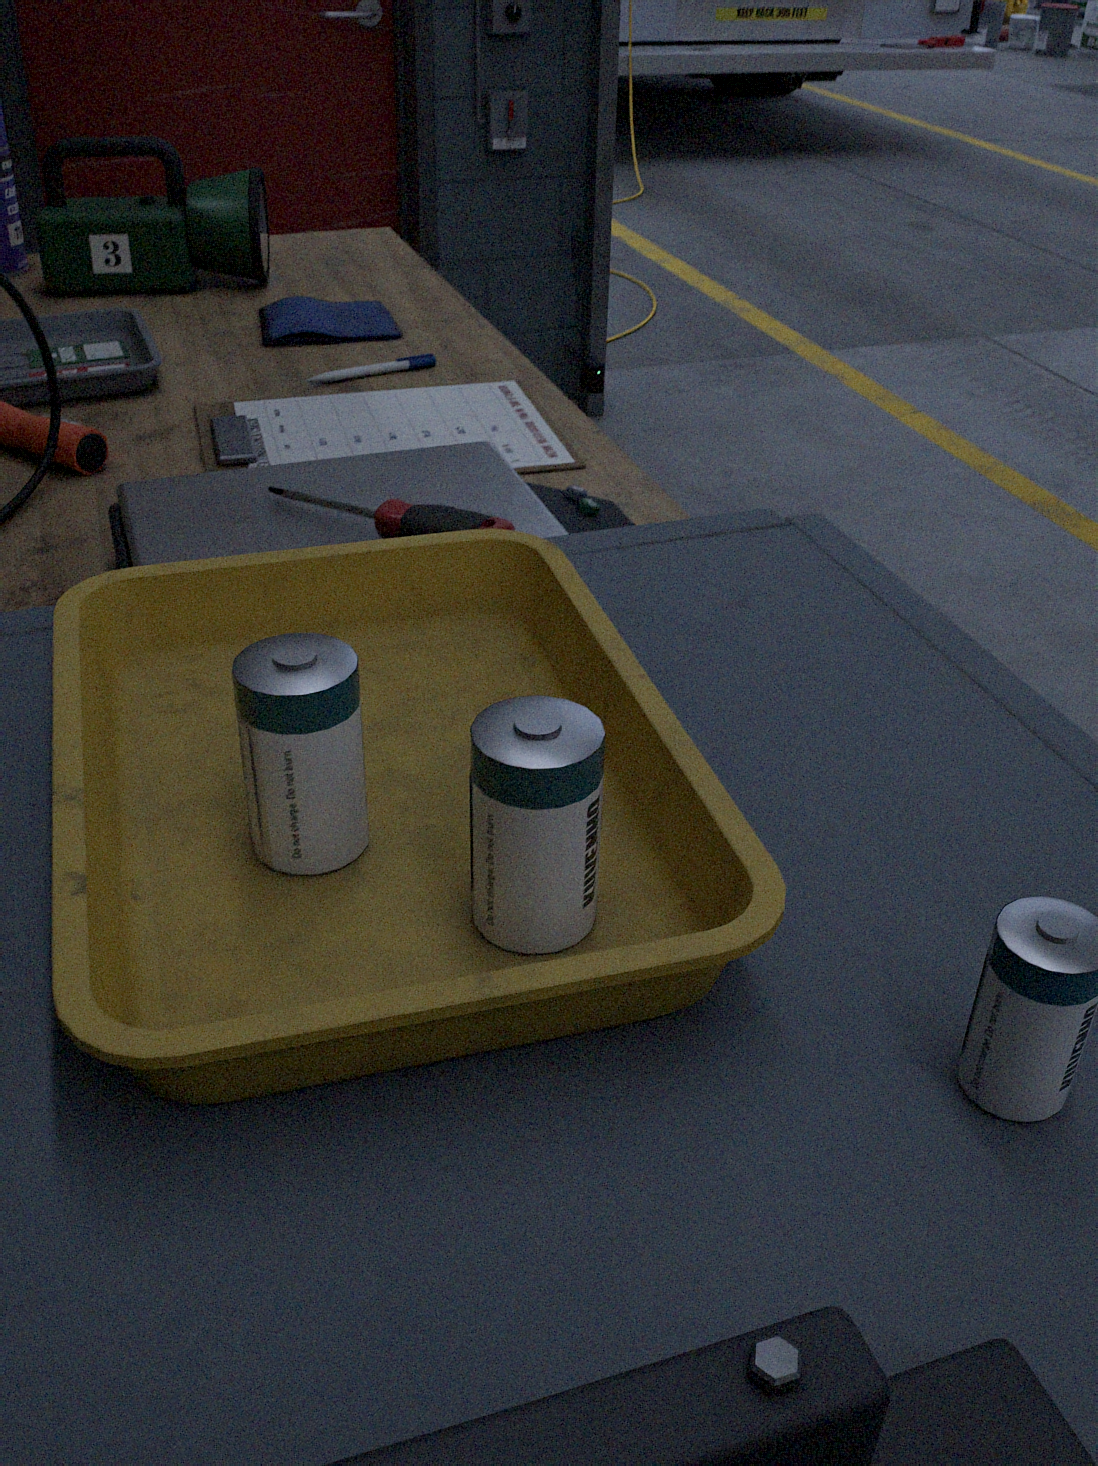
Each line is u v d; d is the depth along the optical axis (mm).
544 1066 333
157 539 917
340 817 378
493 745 333
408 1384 263
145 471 1183
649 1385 211
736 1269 286
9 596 990
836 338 4474
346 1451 251
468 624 503
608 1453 202
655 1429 205
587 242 3603
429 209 3514
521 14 3275
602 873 388
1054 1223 296
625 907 376
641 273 5076
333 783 370
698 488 3425
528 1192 302
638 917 373
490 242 3621
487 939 362
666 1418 206
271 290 1648
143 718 449
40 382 1290
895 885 392
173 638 477
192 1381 262
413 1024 312
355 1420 256
